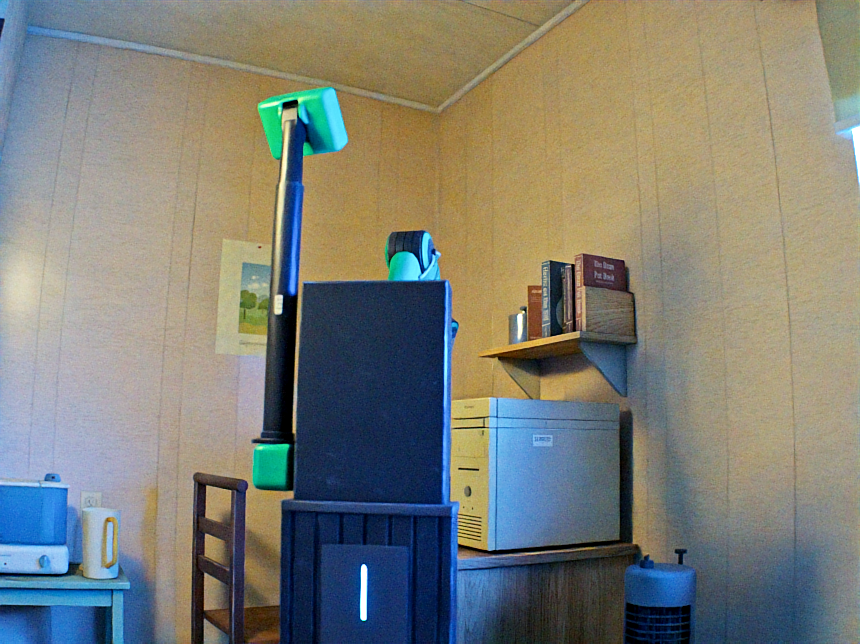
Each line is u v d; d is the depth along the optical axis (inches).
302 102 53.47
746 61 67.10
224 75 108.26
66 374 92.63
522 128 101.81
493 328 104.08
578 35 91.74
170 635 93.77
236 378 103.27
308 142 55.71
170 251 101.29
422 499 45.79
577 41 91.85
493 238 106.19
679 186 74.46
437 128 124.44
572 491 72.44
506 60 106.06
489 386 103.62
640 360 77.60
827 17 57.99
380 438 46.70
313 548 45.46
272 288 51.54
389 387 47.17
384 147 119.29
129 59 101.70
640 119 80.43
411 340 47.51
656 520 73.05
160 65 103.79
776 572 59.43
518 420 70.49
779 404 61.39
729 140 68.72
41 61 95.61
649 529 73.77
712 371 68.64
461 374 110.79
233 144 107.58
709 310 69.65
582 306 75.93
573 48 92.52
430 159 123.00
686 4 74.68
